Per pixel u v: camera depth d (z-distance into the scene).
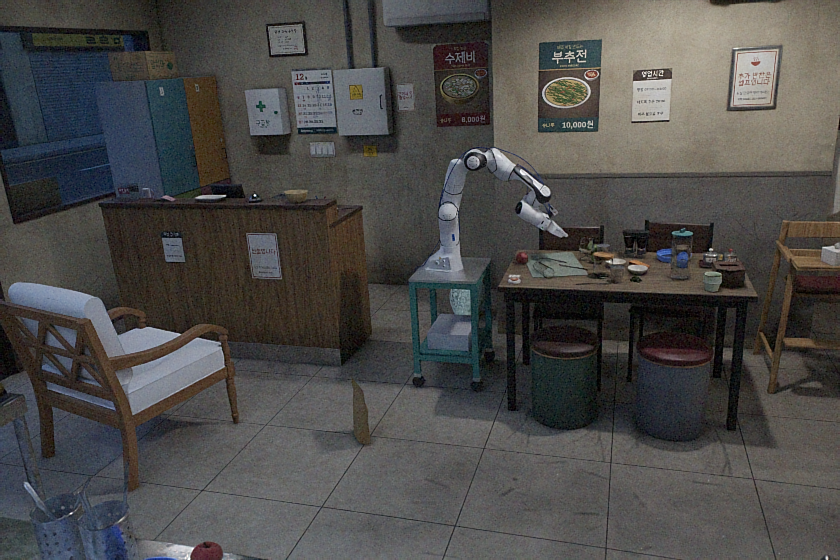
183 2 5.677
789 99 3.845
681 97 3.992
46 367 3.476
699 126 4.013
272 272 4.327
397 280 5.921
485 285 4.199
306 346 4.435
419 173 5.563
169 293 4.610
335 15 5.356
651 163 4.150
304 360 4.470
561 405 3.489
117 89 5.051
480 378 3.968
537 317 3.848
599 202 4.305
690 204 4.158
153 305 4.680
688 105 3.995
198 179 5.604
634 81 4.033
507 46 4.172
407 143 5.513
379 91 5.316
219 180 5.888
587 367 3.448
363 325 4.747
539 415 3.589
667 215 4.215
